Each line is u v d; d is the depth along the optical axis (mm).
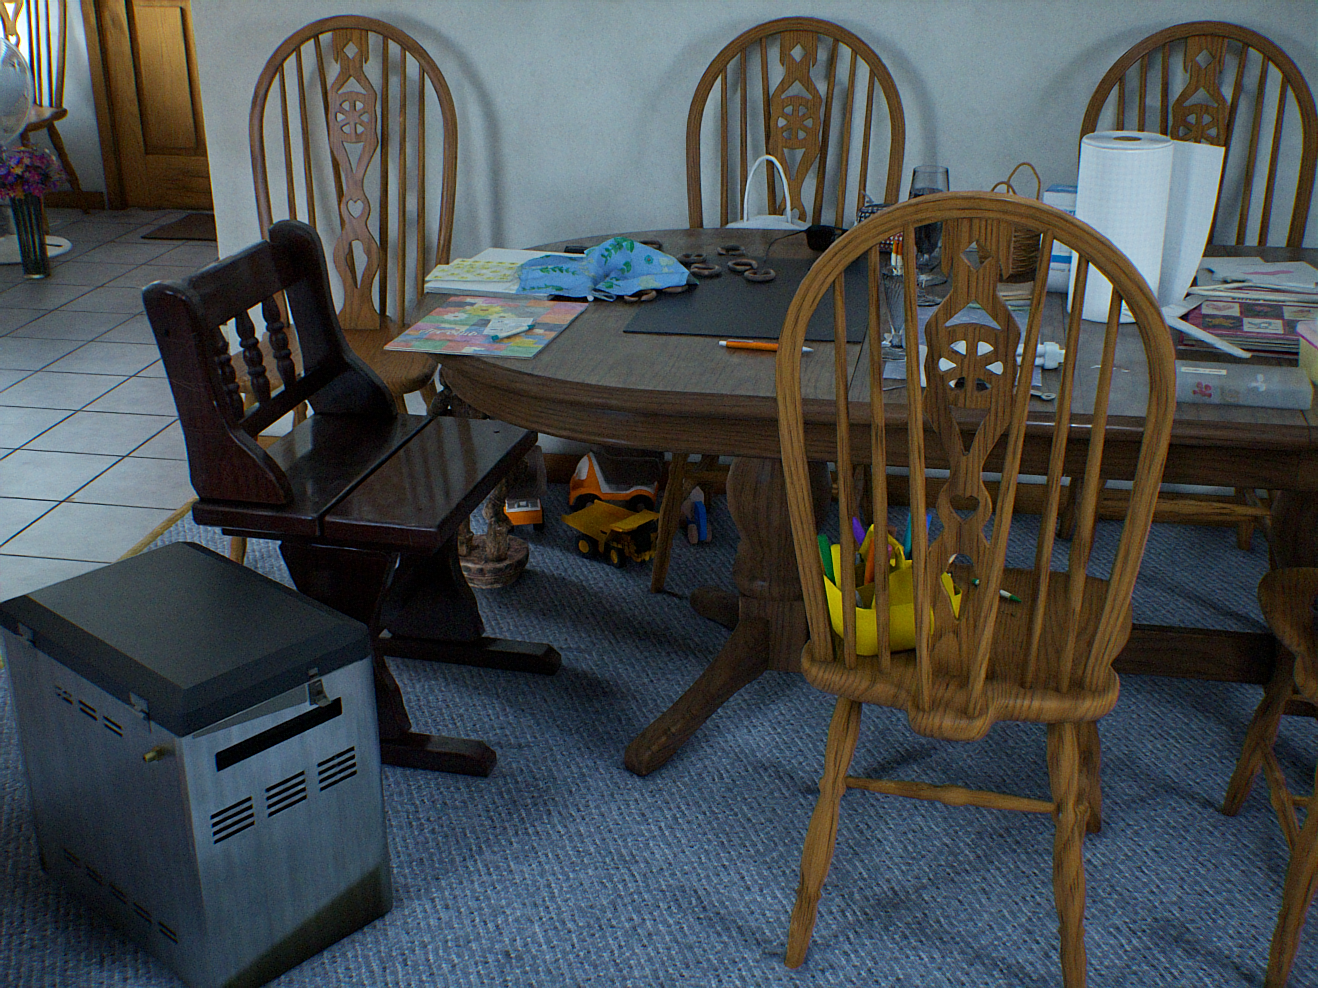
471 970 2328
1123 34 3396
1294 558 2695
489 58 3680
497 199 3801
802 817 2674
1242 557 3585
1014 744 2876
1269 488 2239
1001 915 2430
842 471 2040
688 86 3615
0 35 6774
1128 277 1818
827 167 3621
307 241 2953
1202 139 3443
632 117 3666
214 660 2184
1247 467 2238
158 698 2114
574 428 2441
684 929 2408
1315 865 2219
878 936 2387
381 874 2414
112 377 4849
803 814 2682
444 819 2680
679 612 3369
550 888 2504
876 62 3418
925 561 2010
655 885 2508
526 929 2412
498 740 2909
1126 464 2270
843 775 2275
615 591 3464
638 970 2323
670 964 2335
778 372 1993
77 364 4970
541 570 3565
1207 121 3427
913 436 1946
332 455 2886
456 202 3824
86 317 5444
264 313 2900
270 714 2183
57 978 2322
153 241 6426
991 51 3461
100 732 2252
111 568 2458
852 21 3494
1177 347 2489
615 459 3755
